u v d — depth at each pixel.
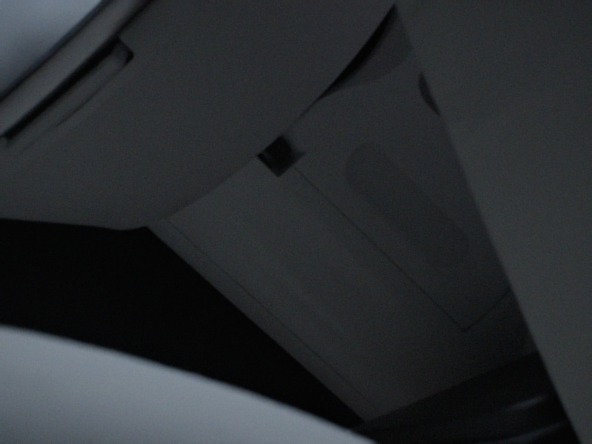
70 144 0.114
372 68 0.128
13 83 0.110
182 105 0.115
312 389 0.170
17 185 0.119
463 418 0.104
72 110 0.110
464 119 0.062
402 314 0.135
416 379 0.140
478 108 0.061
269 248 0.133
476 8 0.058
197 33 0.110
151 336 0.164
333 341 0.140
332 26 0.120
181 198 0.127
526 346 0.140
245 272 0.137
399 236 0.132
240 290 0.140
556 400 0.097
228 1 0.110
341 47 0.122
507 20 0.056
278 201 0.130
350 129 0.127
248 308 0.143
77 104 0.110
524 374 0.119
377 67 0.129
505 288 0.135
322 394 0.170
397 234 0.131
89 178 0.120
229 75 0.115
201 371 0.165
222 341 0.167
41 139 0.113
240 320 0.169
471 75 0.060
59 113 0.110
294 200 0.129
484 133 0.061
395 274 0.133
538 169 0.058
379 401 0.145
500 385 0.117
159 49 0.109
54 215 0.129
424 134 0.130
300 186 0.129
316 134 0.127
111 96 0.111
